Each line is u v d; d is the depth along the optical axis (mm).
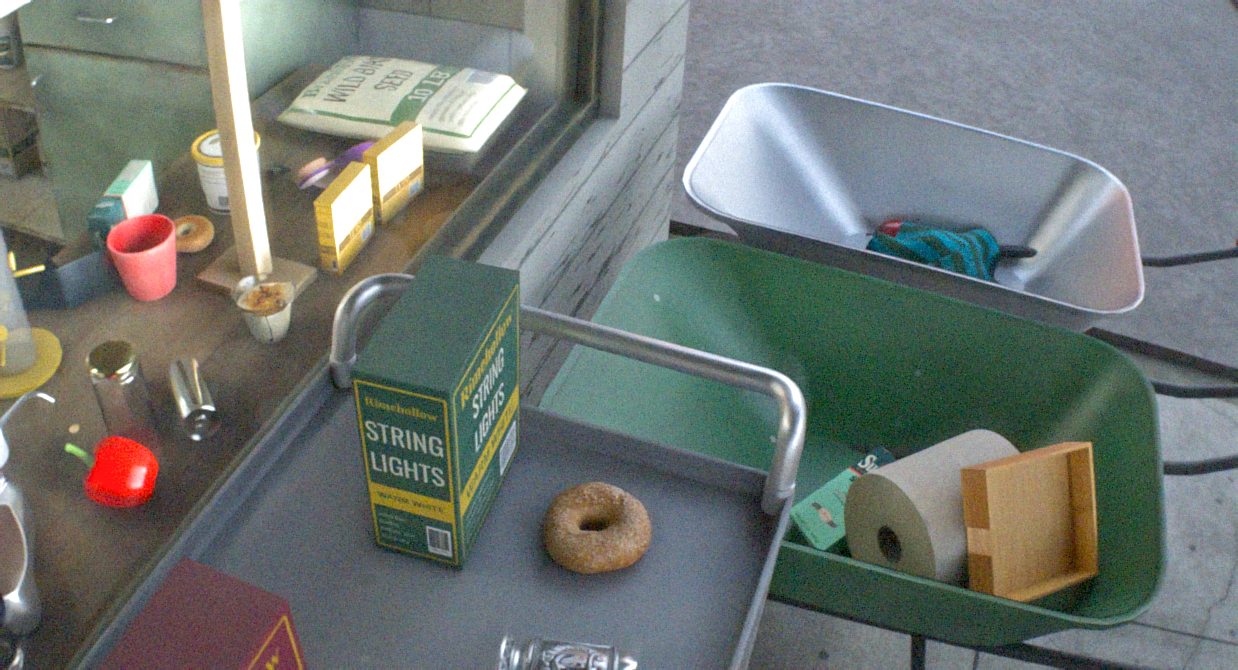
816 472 1649
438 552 813
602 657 675
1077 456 1320
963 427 1653
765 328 1719
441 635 770
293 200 1712
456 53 2394
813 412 1723
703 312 1705
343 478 893
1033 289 2063
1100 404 1541
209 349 1400
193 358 1312
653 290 1660
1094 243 1955
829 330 1688
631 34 1923
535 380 1898
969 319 1615
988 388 1628
